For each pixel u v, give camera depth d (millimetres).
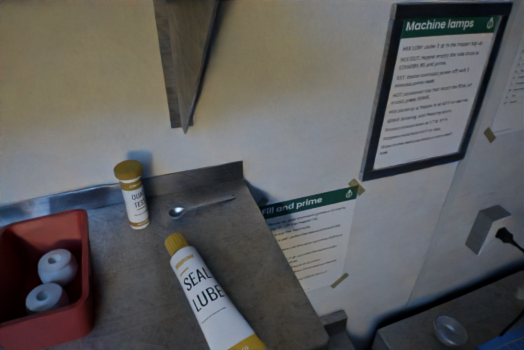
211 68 480
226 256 443
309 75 535
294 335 355
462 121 689
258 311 378
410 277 940
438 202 809
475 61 622
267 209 645
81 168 492
